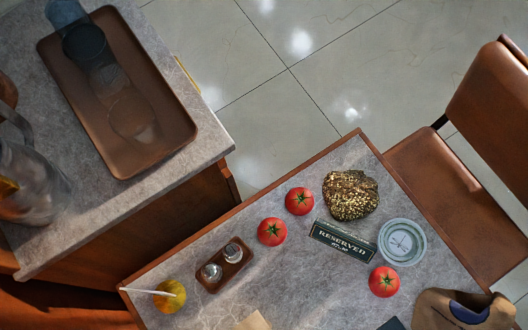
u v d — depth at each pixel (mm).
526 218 1715
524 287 1639
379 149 1801
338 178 952
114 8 914
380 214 958
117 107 865
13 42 916
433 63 1915
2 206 683
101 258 969
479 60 949
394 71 1905
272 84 1889
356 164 992
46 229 801
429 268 924
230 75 1903
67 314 957
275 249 937
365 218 956
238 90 1882
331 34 1960
